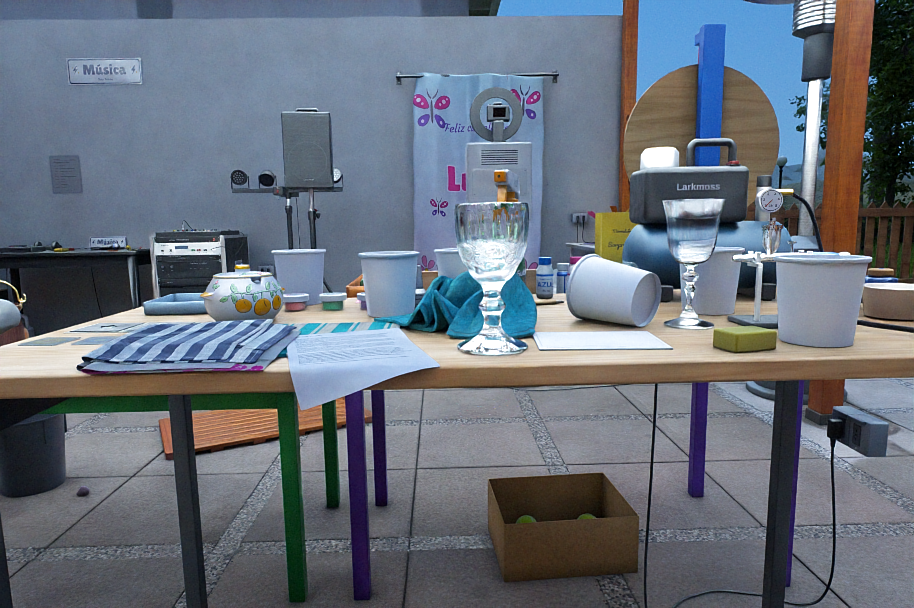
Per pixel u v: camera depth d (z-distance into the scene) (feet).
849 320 2.162
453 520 6.151
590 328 2.657
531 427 8.900
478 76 15.976
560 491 5.980
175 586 5.094
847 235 8.377
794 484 4.809
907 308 2.674
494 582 5.078
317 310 3.361
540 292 3.694
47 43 15.862
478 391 10.823
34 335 16.094
